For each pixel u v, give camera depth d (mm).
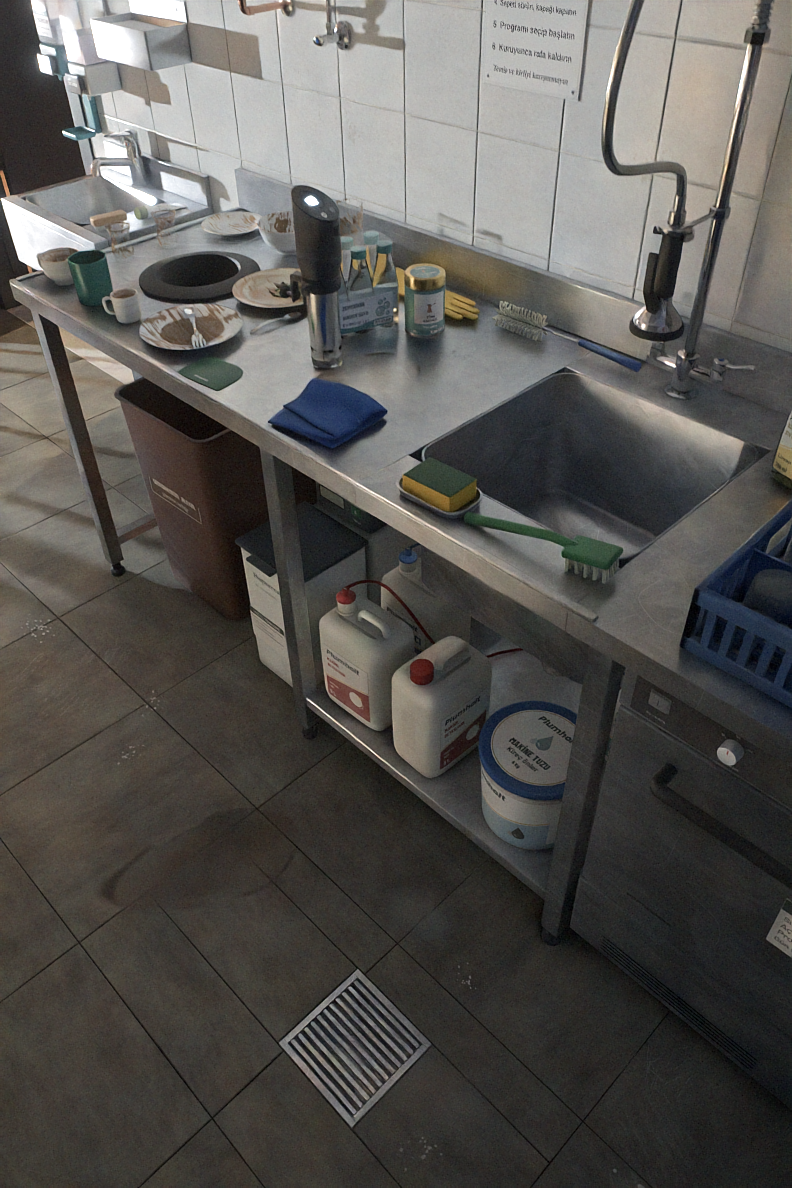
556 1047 1630
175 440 2134
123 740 2188
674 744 1229
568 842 1531
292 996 1711
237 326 1825
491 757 1674
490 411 1591
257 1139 1531
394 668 1869
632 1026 1654
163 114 2479
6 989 1735
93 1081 1606
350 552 2074
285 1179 1485
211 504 2199
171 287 1987
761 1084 1478
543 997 1698
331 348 1691
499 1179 1477
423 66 1776
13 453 3168
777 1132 1518
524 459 1750
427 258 1990
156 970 1756
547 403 1712
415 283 1738
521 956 1758
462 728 1828
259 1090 1588
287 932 1808
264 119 2189
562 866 1583
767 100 1353
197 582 2516
